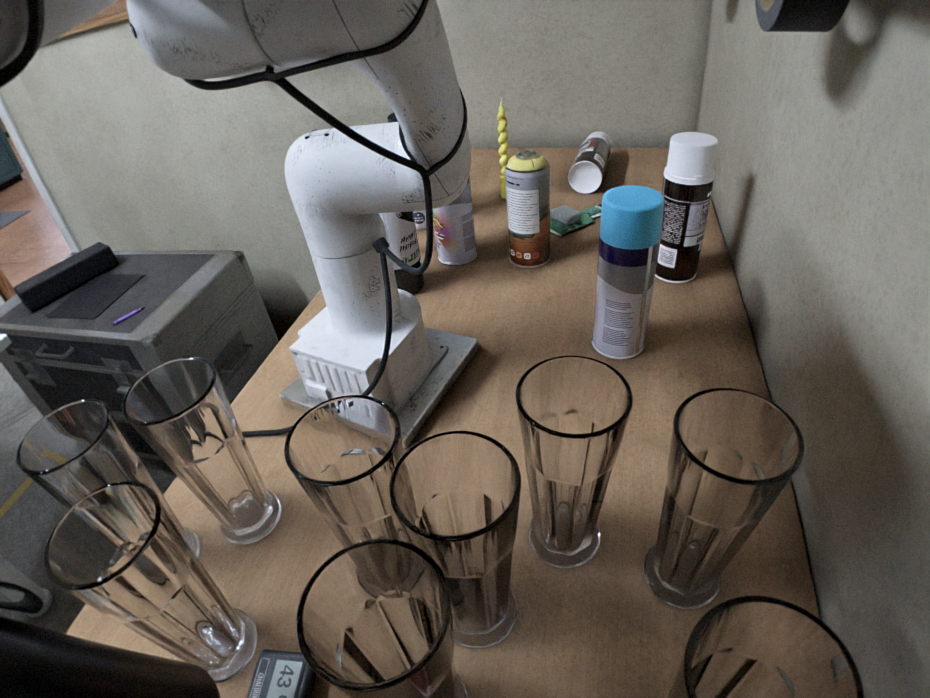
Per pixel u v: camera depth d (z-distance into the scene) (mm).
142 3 251
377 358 525
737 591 390
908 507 277
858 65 366
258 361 1646
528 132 1240
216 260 1497
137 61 1352
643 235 513
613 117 1166
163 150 1531
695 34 1011
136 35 265
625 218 506
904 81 300
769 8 355
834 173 415
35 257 3334
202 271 1453
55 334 1291
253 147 1451
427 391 588
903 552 275
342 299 523
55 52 1386
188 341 1334
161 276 1464
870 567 309
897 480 293
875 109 342
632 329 589
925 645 238
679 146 619
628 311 572
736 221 750
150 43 265
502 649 380
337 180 440
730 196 793
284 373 666
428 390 589
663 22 1013
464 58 1163
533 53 1120
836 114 410
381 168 430
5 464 1779
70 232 1874
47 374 1442
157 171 1589
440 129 352
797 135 506
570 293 737
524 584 419
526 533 455
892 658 265
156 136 1503
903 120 304
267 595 432
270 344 1705
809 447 435
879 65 333
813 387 439
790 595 380
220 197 1596
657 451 508
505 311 719
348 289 514
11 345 1398
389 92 308
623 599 399
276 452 561
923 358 278
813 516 409
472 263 831
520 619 396
